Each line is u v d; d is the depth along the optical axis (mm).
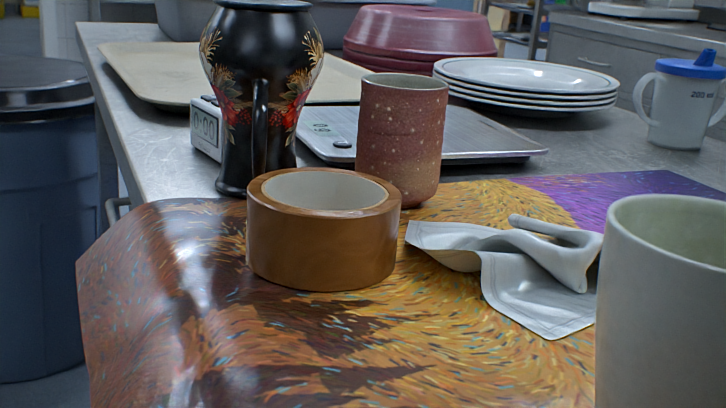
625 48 2492
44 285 1756
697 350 238
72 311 1839
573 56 2739
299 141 762
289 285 438
